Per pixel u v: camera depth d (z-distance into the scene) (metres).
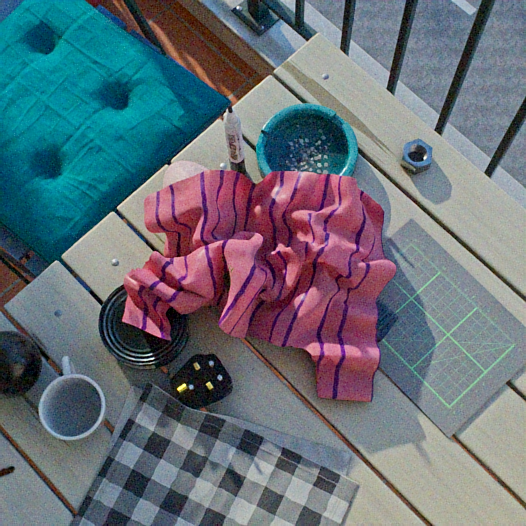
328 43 0.940
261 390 0.826
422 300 0.848
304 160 0.889
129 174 1.129
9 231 1.127
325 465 0.802
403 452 0.806
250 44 1.637
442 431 0.809
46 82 1.164
